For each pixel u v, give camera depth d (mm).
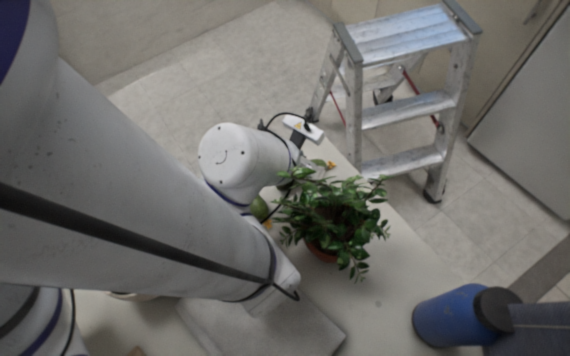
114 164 131
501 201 1500
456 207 1504
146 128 1901
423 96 1173
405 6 1571
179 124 1895
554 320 326
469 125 1701
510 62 1280
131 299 587
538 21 1123
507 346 398
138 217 150
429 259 684
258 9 2391
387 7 1671
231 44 2217
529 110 1263
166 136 1858
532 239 1403
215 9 2218
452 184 1563
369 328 629
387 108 1159
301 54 2110
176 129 1878
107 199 130
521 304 376
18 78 79
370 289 664
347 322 637
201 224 209
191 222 196
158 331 657
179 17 2116
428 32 1016
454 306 452
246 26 2302
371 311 643
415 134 1725
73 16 1773
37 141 98
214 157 464
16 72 78
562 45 1055
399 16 1066
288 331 619
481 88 1452
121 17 1916
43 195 105
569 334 306
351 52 973
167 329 658
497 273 1346
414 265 681
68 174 111
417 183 1581
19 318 353
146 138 167
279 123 1838
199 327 639
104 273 154
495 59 1326
